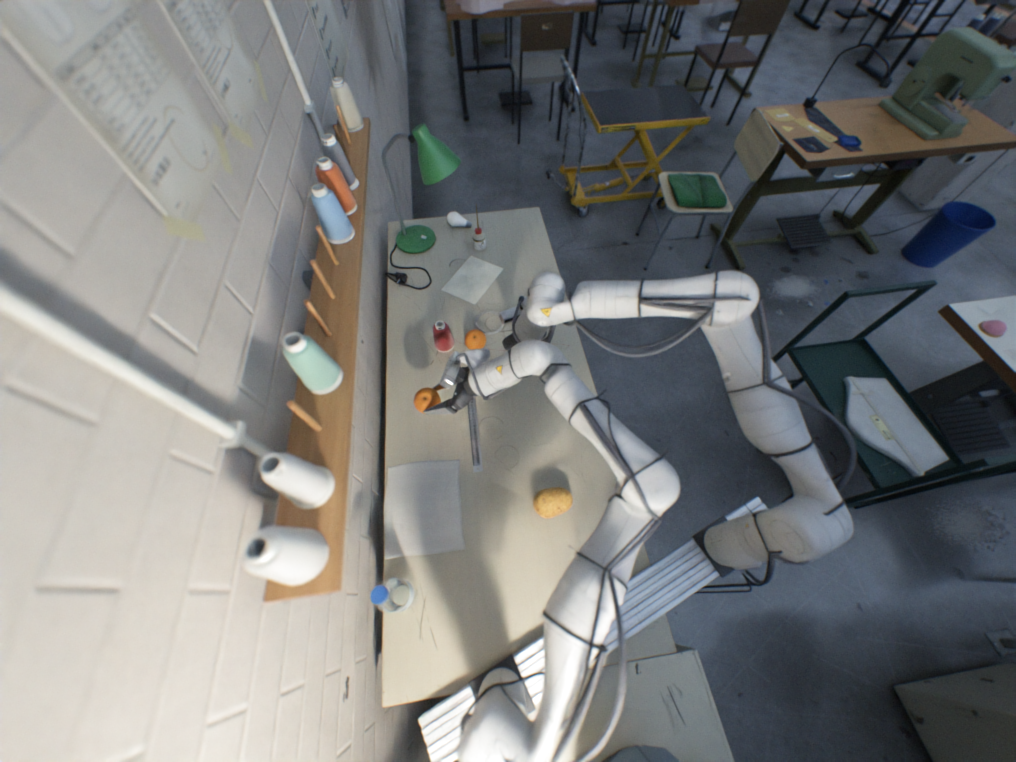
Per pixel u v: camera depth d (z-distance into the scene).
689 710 0.951
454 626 0.843
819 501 0.627
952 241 2.330
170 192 0.450
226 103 0.591
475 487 1.000
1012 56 1.666
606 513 0.633
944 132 1.874
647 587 0.853
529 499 0.983
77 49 0.357
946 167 2.635
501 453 1.048
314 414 0.603
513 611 0.857
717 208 2.141
